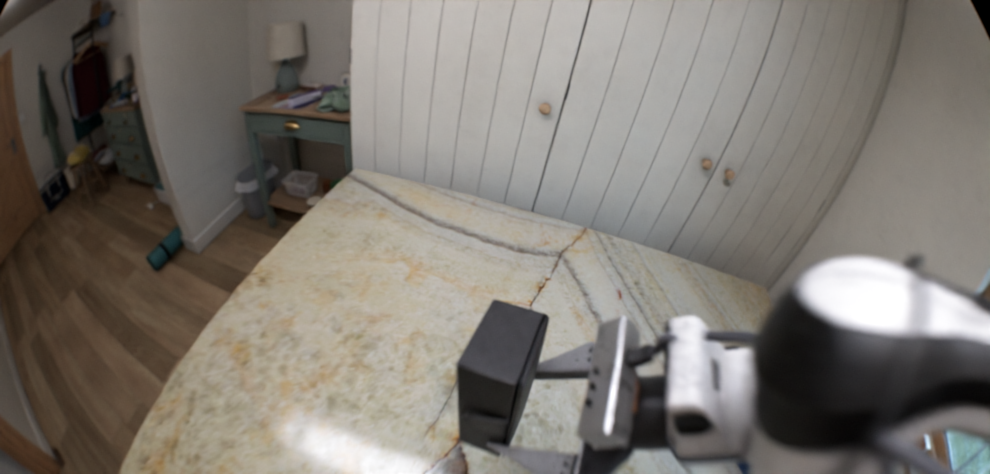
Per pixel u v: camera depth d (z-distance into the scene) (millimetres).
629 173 968
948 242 248
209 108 1292
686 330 180
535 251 889
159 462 313
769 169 819
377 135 1046
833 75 536
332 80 1504
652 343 722
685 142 856
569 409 578
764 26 552
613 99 832
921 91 270
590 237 981
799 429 71
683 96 771
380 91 939
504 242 895
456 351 634
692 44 667
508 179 1072
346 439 468
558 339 694
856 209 669
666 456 518
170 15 750
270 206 1700
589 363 294
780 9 497
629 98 819
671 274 924
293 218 1873
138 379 902
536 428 543
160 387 932
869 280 65
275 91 1423
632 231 1101
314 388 519
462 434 304
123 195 1708
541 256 879
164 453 330
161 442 341
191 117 1188
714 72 697
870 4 292
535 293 780
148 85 829
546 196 1085
